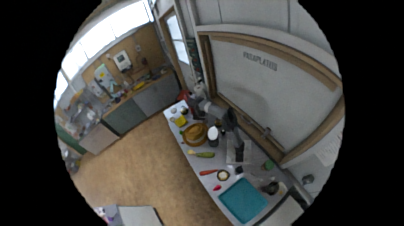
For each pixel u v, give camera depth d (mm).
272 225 289
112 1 692
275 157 652
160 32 1815
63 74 718
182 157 1770
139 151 1990
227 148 852
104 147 2034
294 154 428
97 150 1903
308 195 299
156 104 2476
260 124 812
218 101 1213
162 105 2588
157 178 1541
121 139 2320
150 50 2017
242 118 939
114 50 1499
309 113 335
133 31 1478
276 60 405
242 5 309
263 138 796
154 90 2225
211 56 929
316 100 271
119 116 2023
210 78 1094
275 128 653
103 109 1997
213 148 894
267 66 482
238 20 405
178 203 1196
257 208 446
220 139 939
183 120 1148
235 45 602
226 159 790
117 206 543
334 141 159
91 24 785
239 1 301
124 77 2017
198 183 1405
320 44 123
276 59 402
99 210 348
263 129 790
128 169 1700
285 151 615
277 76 454
